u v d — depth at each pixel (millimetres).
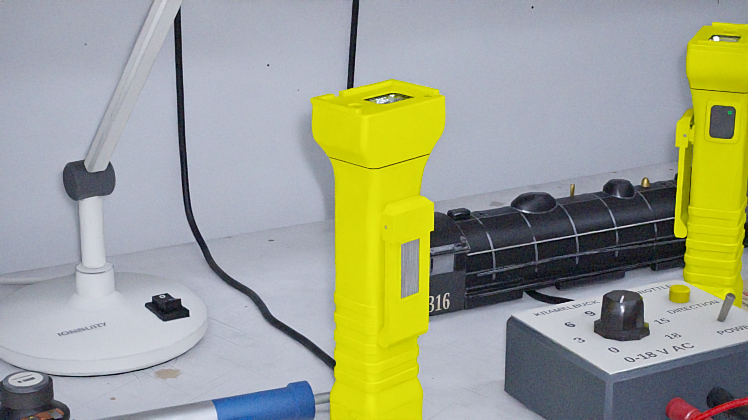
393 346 863
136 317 1021
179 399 955
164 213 1218
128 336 995
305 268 1178
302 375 990
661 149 1450
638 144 1435
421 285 854
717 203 1007
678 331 912
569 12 1355
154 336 998
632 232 1148
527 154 1376
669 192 1179
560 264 1119
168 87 1190
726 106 983
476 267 1080
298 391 915
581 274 1122
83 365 978
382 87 857
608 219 1140
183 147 1200
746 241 1204
